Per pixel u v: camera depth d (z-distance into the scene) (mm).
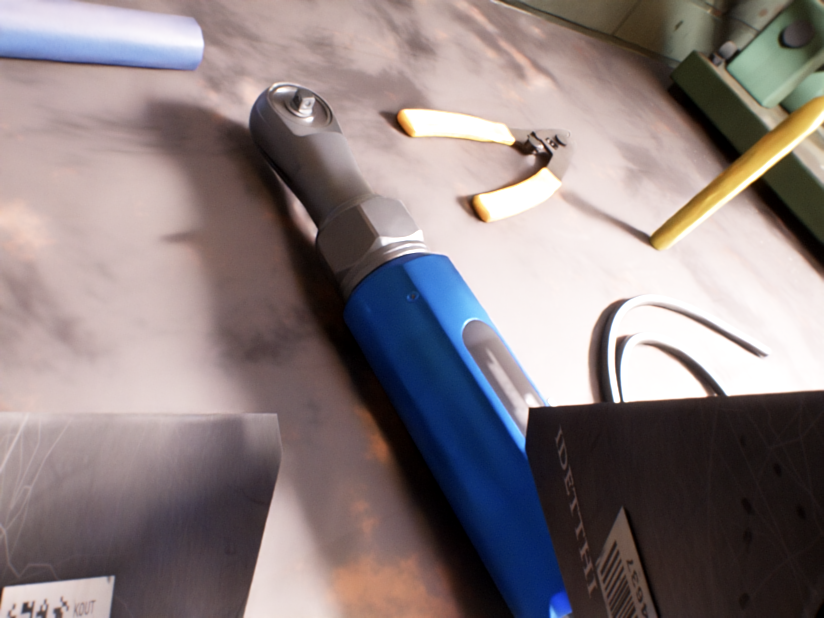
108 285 182
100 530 51
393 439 202
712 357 355
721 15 751
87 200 196
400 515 186
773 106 656
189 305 193
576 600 91
